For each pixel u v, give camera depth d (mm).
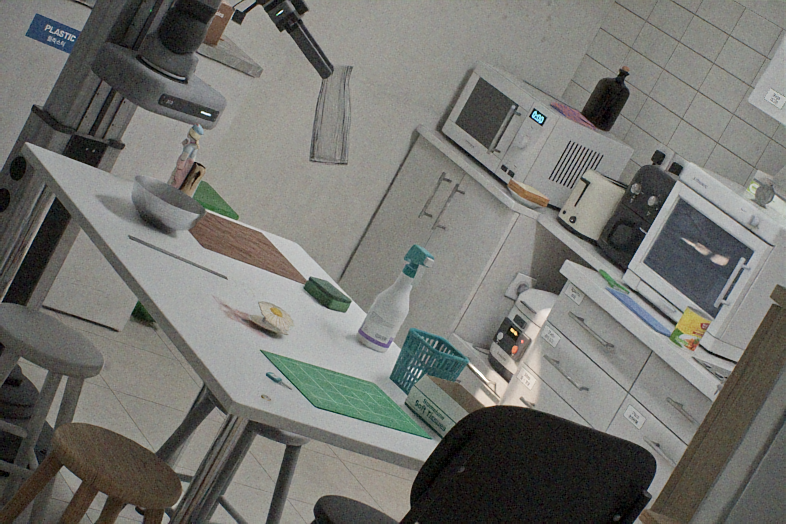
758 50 6630
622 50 7138
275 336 4251
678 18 6966
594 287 5942
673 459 5567
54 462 4085
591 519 3674
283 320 4252
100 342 6204
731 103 6654
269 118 6843
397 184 7101
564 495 3600
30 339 4443
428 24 6958
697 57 6839
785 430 941
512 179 6635
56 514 4887
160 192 4661
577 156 6769
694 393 5578
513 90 6836
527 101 6765
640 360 5772
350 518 4430
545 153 6705
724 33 6773
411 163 7074
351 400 4095
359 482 6226
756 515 939
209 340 3994
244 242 4843
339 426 3909
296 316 4477
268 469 5923
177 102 4811
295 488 5891
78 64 4907
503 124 6755
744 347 5873
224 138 6801
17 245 4686
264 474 5868
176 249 4485
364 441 3902
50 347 4464
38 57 5876
